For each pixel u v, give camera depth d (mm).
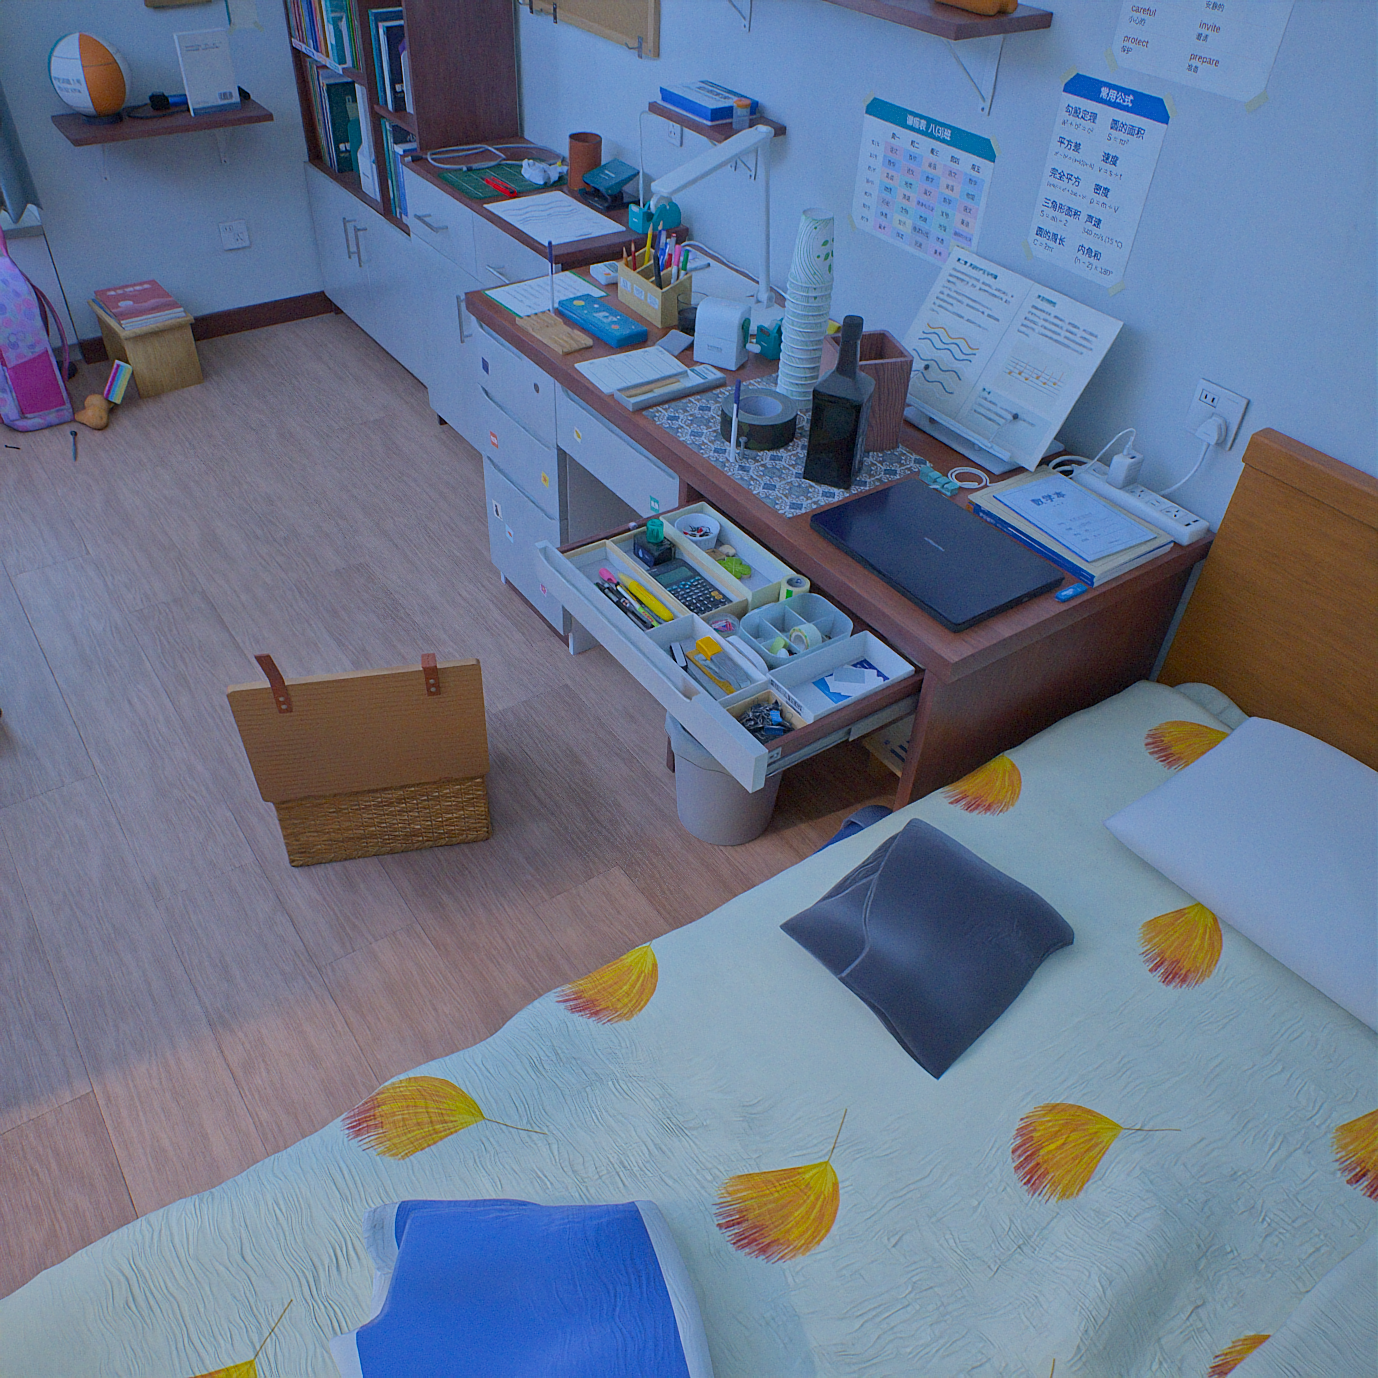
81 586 2855
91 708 2528
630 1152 1247
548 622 2795
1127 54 1705
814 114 2272
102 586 2858
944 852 1506
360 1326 1098
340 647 2719
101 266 3612
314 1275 1135
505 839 2293
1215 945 1485
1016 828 1624
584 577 1792
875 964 1379
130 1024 1950
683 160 2665
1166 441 1883
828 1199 1217
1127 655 1948
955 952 1426
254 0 3446
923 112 2051
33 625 2734
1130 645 1932
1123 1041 1374
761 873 2254
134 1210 1718
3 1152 1776
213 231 3744
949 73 1976
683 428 2035
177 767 2405
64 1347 1075
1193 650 1918
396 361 3844
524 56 3067
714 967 1429
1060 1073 1339
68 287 3592
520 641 2763
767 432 1964
